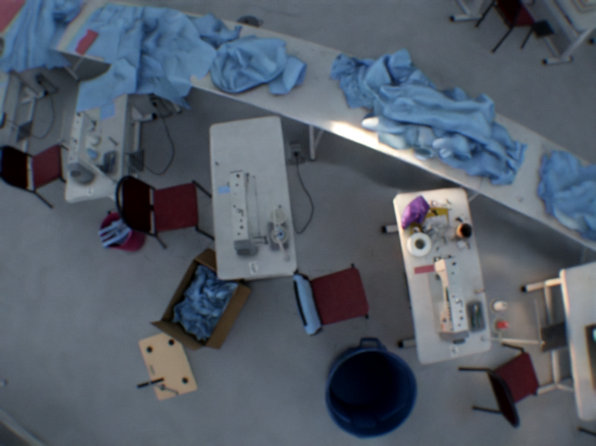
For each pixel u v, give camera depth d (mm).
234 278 2596
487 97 2568
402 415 2322
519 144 2662
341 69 2806
